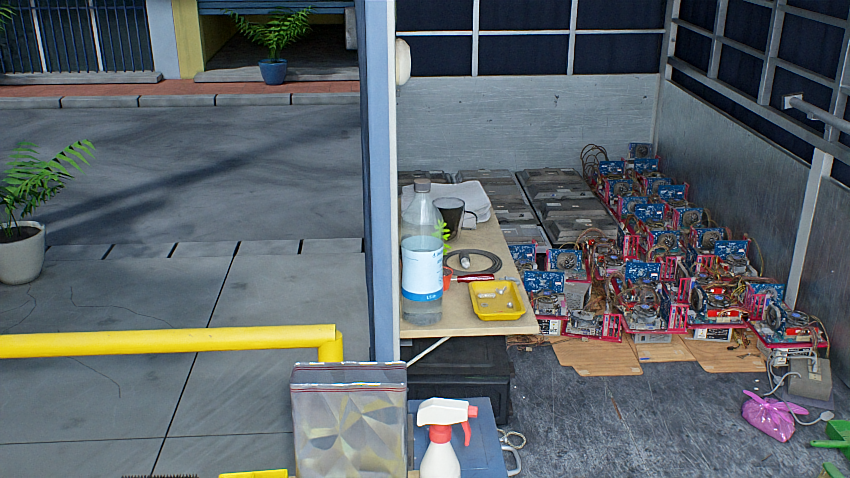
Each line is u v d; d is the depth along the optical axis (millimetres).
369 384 1189
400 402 1200
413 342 2862
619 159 4994
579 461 2563
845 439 2664
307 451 1234
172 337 1284
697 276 3466
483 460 2100
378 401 1201
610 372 3035
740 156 3776
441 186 2363
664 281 3514
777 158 3428
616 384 2968
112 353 1286
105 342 1276
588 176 4877
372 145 1383
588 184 4950
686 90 4464
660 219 4151
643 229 4037
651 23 4730
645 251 3848
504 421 2709
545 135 4899
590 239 3784
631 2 4674
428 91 4743
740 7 3866
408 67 1651
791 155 3343
